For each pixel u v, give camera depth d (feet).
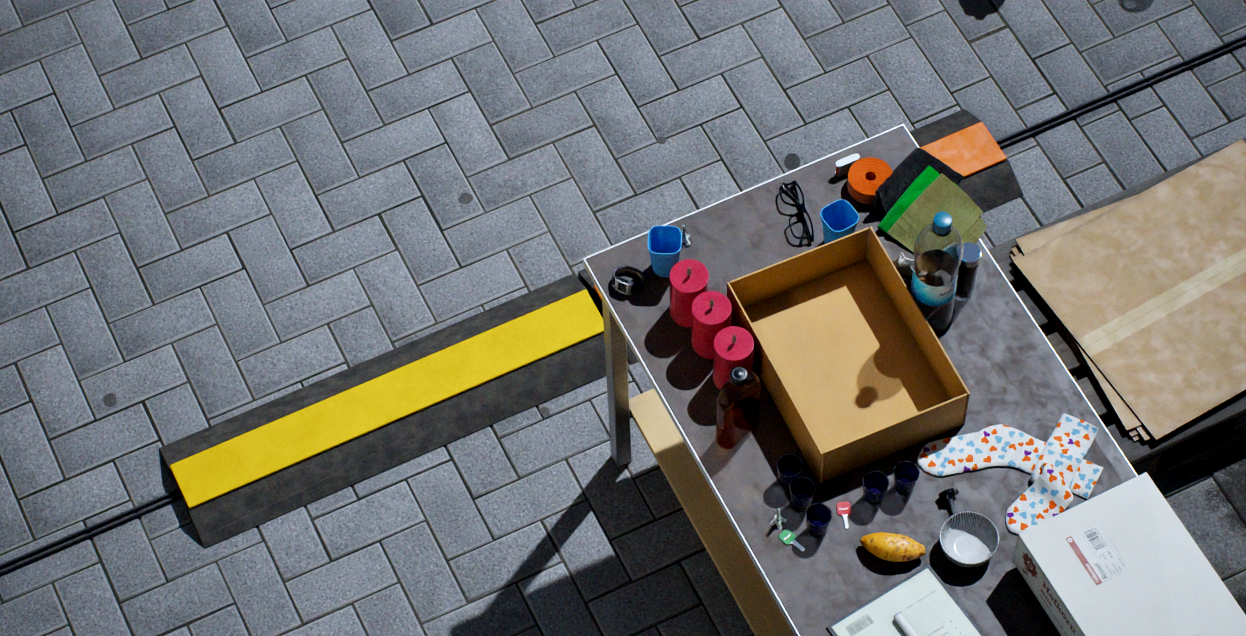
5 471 19.473
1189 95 20.942
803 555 16.139
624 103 21.011
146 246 20.422
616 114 20.959
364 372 19.725
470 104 21.037
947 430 16.545
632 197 20.580
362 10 21.544
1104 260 19.537
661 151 20.772
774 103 20.982
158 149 20.881
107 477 19.415
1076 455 16.375
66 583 18.985
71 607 18.889
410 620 18.783
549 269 20.245
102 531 19.190
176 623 18.808
